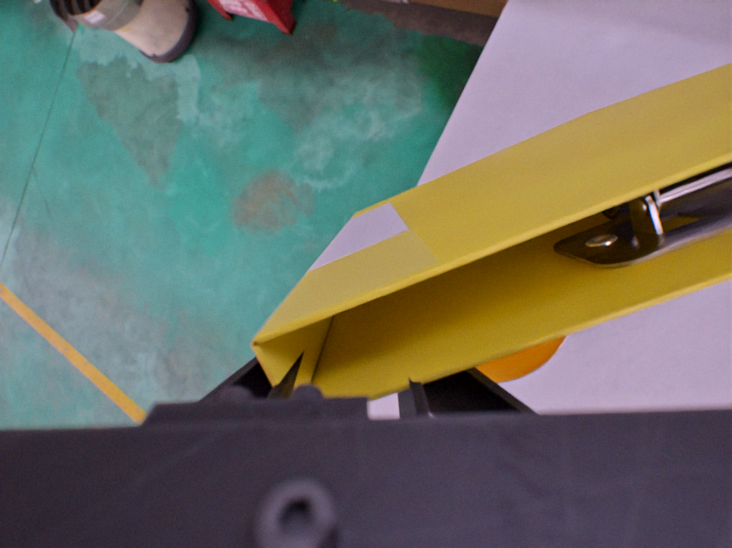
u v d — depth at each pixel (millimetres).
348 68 1431
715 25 386
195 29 1747
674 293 58
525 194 86
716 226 70
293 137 1514
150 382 1770
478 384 75
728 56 381
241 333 1576
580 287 72
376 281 67
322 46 1479
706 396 377
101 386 1902
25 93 2270
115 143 1933
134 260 1844
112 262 1906
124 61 1931
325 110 1462
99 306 1932
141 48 1687
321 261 123
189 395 1673
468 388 79
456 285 102
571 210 58
